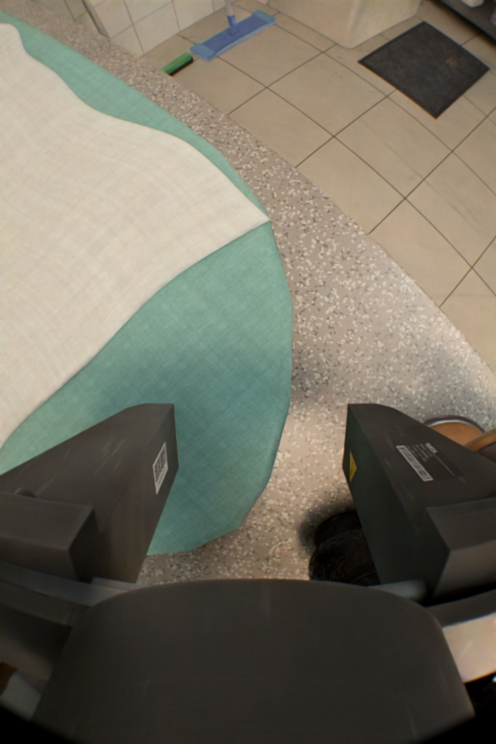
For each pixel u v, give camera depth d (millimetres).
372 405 129
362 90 1296
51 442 228
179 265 234
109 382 230
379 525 86
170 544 219
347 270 309
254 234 235
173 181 240
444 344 300
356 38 1258
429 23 1334
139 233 238
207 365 229
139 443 103
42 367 231
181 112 330
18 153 250
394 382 299
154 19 1202
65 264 238
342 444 297
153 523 100
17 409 230
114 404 229
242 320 231
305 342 305
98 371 231
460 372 298
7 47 267
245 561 290
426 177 1252
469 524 54
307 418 300
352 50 1320
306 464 296
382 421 116
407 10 1252
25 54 263
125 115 249
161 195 239
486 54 1308
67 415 229
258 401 226
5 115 256
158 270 235
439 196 1242
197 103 330
